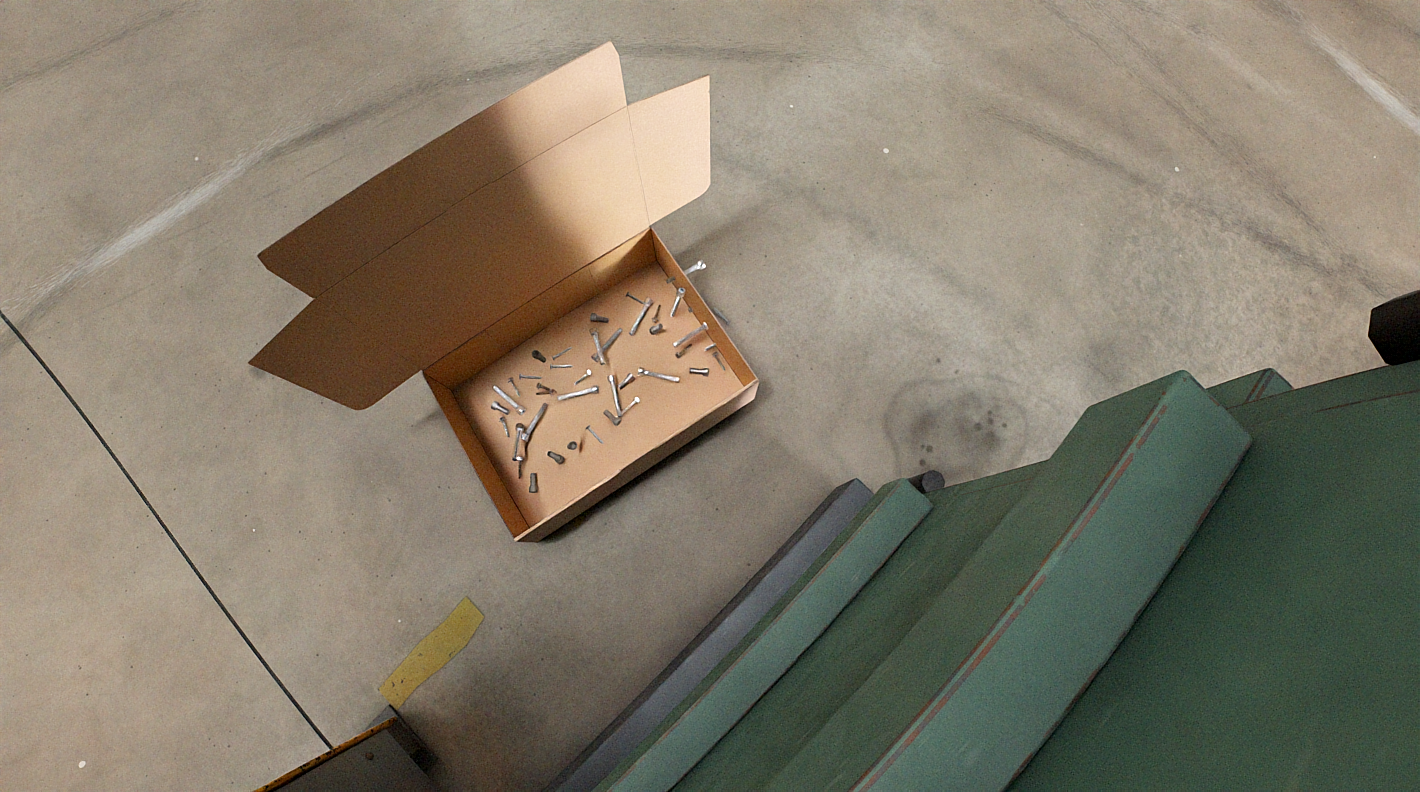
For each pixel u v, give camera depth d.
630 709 0.725
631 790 0.442
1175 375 0.186
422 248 0.577
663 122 0.639
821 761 0.189
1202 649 0.138
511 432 0.856
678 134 0.674
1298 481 0.151
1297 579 0.128
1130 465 0.177
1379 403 0.146
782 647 0.468
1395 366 0.158
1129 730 0.138
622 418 0.864
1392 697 0.096
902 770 0.158
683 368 0.881
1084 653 0.165
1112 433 0.198
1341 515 0.131
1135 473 0.176
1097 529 0.172
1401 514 0.119
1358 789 0.090
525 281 0.748
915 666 0.191
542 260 0.731
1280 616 0.125
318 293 0.533
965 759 0.159
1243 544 0.152
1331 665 0.107
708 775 0.404
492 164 0.539
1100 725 0.148
